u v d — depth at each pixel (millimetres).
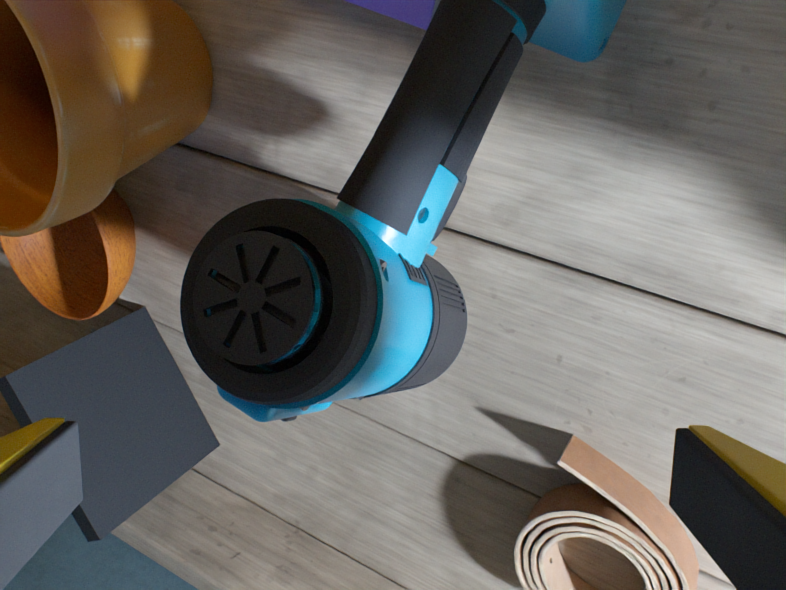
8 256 510
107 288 464
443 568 480
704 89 295
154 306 533
